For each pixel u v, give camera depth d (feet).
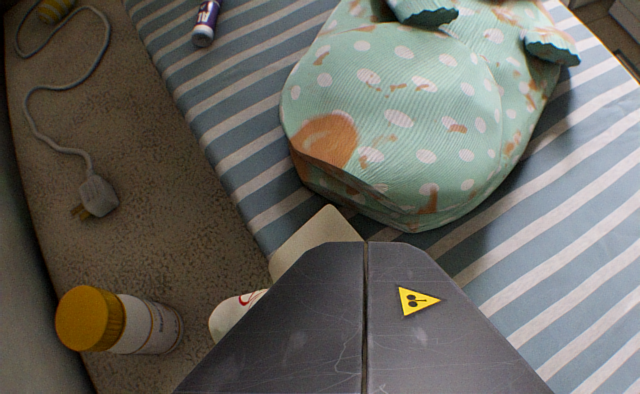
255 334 0.225
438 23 0.629
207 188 1.065
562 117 0.704
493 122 0.577
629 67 4.641
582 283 0.638
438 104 0.571
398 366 0.201
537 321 0.625
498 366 0.200
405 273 0.276
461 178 0.555
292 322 0.233
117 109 1.124
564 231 0.657
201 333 0.984
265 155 0.684
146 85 1.141
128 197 1.061
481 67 0.605
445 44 0.610
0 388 0.668
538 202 0.667
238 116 0.701
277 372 0.199
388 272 0.277
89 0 1.250
